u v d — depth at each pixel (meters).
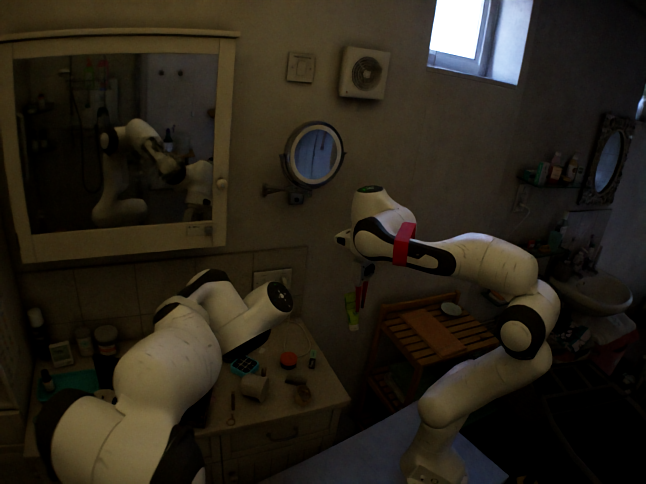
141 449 0.389
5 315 0.965
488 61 1.720
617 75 1.866
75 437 0.378
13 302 1.052
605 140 2.003
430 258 0.874
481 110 1.583
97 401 0.430
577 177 1.972
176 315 0.584
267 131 1.273
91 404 0.418
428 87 1.435
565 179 1.834
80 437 0.378
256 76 1.178
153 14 0.974
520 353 0.769
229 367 1.350
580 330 2.167
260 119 1.246
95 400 0.430
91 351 1.268
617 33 1.728
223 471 1.257
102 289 1.260
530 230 2.086
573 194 2.129
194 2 1.004
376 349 1.882
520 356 0.781
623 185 2.367
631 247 2.850
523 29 1.514
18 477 1.030
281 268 1.522
